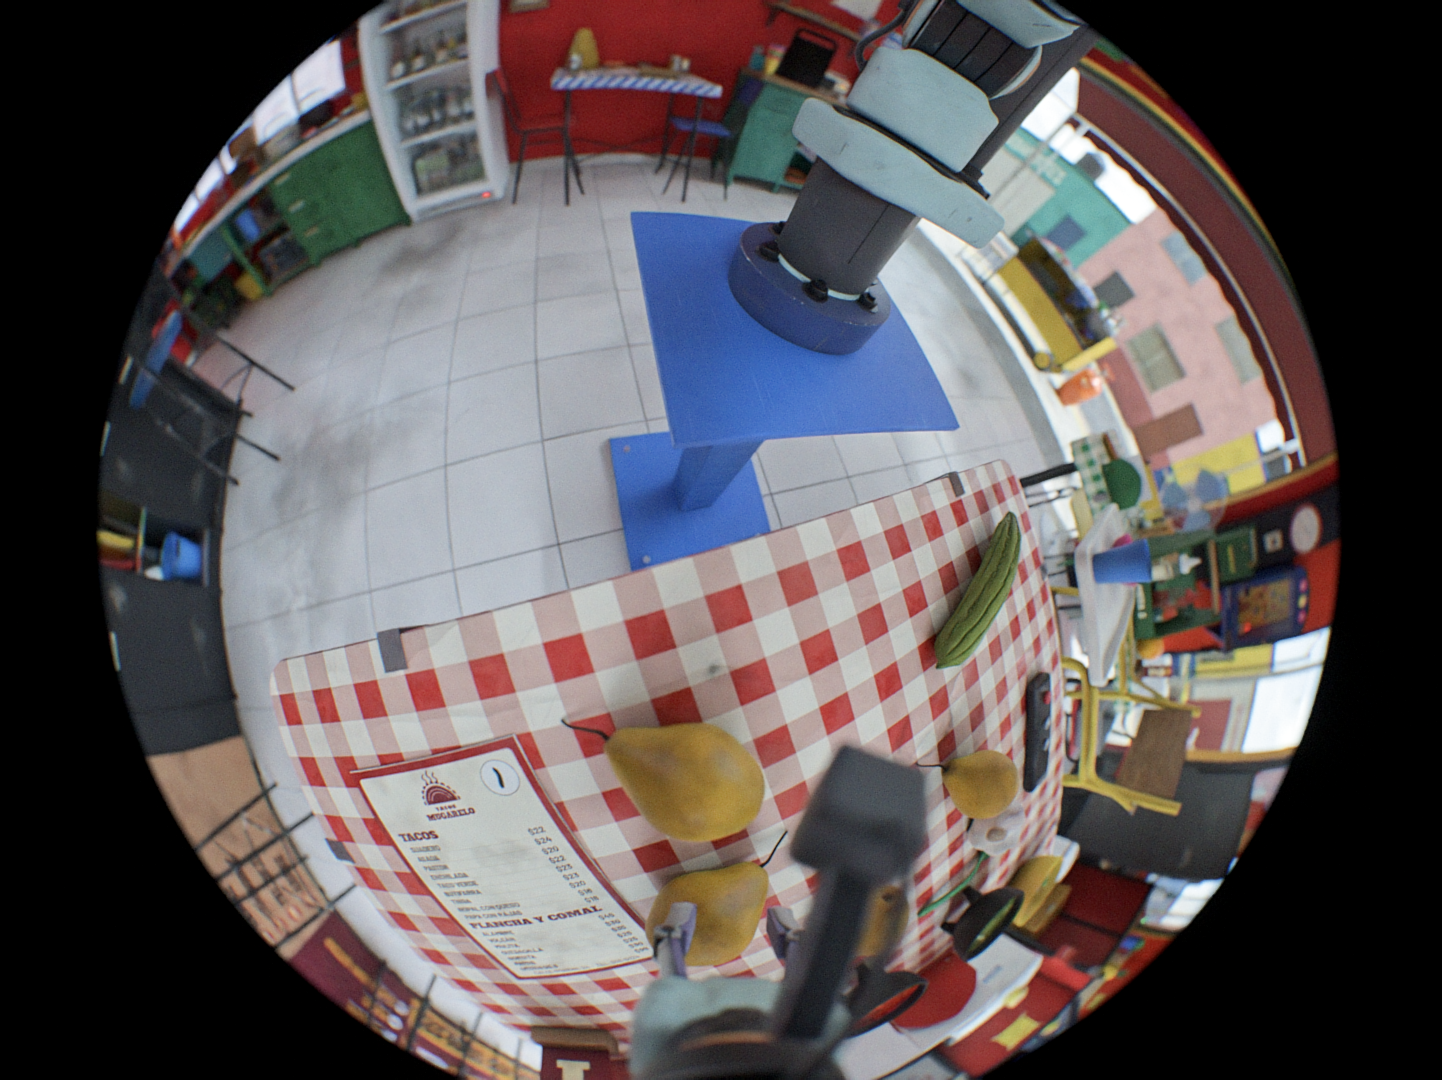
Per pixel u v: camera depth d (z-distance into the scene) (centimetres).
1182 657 101.3
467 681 14.1
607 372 101.2
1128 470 41.9
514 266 103.0
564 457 91.1
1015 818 15.2
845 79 86.9
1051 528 150.9
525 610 16.0
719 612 18.8
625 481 92.7
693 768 11.5
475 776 12.5
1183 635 70.3
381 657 12.6
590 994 7.6
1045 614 27.9
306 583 56.7
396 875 7.7
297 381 64.7
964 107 6.4
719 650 18.2
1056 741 24.7
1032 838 20.5
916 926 14.7
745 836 15.4
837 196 15.6
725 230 29.8
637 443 96.3
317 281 71.8
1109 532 37.8
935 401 30.7
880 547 22.8
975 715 21.9
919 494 25.3
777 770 17.1
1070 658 32.6
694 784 11.0
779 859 15.3
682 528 93.6
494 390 89.7
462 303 93.2
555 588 82.1
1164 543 35.3
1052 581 145.2
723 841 15.0
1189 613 26.5
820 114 11.3
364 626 62.1
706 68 83.3
